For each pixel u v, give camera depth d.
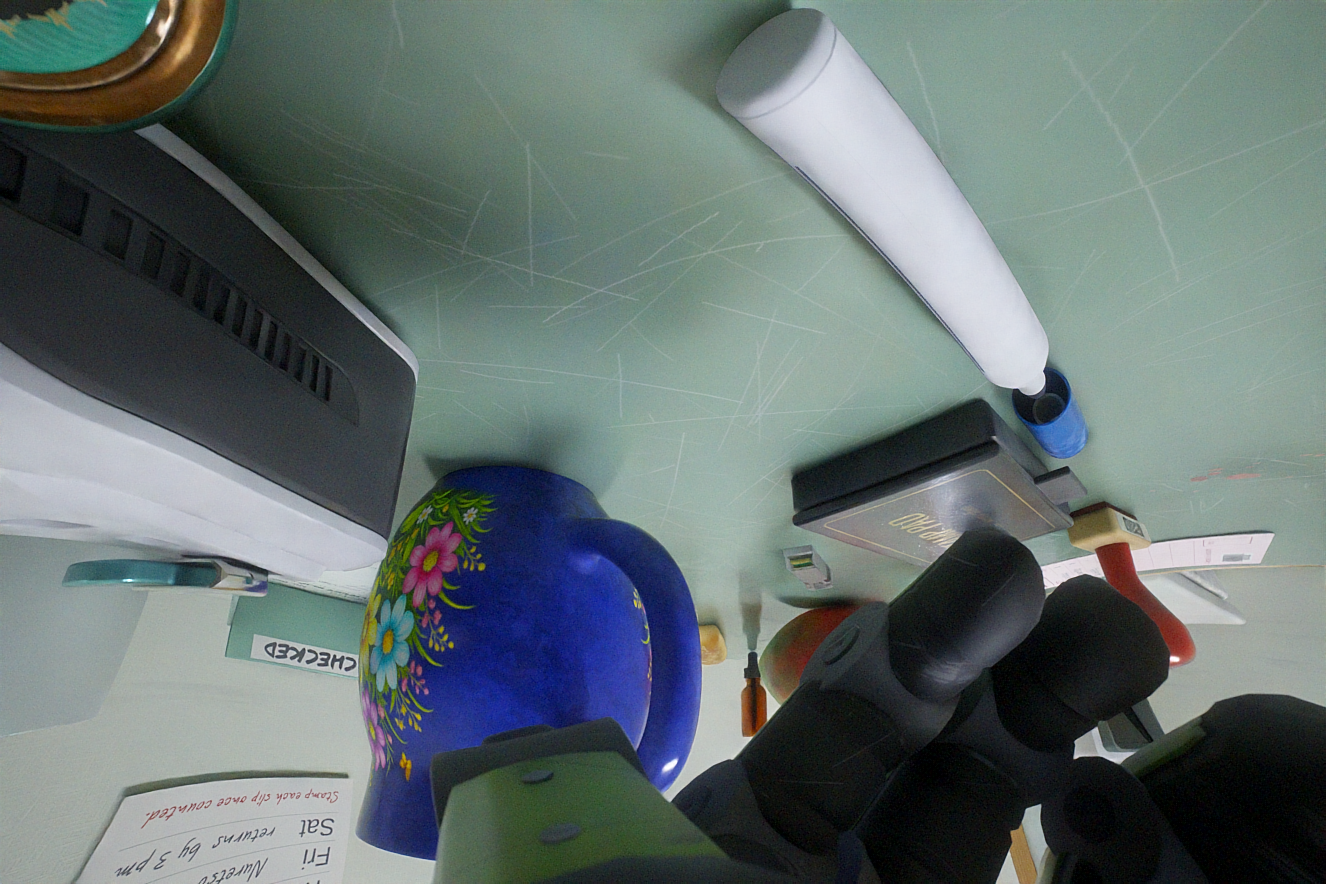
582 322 0.130
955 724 0.062
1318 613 1.433
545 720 0.148
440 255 0.109
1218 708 0.055
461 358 0.142
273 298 0.087
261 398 0.085
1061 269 0.105
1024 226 0.096
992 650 0.054
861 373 0.146
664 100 0.080
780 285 0.118
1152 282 0.107
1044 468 0.192
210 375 0.075
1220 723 0.053
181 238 0.070
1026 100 0.074
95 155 0.062
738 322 0.129
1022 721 0.058
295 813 0.387
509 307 0.125
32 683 0.198
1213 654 1.522
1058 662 0.056
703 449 0.186
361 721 0.450
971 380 0.147
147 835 0.342
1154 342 0.126
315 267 0.098
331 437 0.102
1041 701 0.057
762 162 0.090
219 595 0.413
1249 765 0.050
